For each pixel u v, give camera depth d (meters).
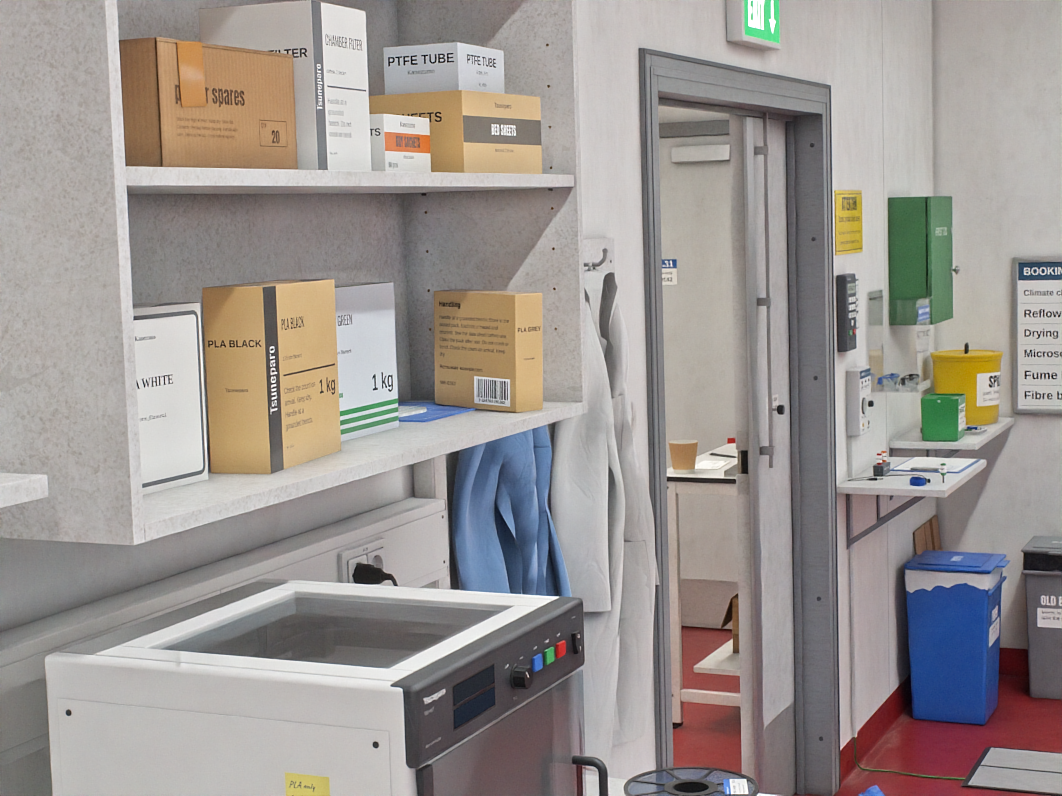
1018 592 6.944
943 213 6.348
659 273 4.141
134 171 1.825
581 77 3.737
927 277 6.421
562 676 2.028
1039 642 6.614
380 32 2.910
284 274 2.657
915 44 6.594
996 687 6.503
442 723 1.757
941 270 6.330
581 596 3.556
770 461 5.232
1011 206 6.807
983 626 6.271
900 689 6.494
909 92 6.515
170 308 2.076
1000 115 6.789
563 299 2.891
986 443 6.936
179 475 2.096
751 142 5.089
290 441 2.228
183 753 1.820
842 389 5.704
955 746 6.088
